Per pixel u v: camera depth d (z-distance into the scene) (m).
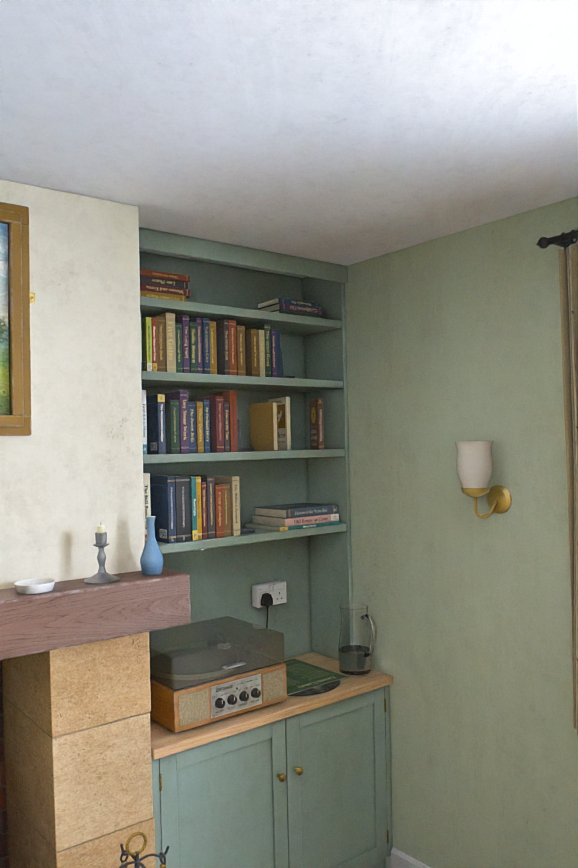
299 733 2.415
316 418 2.799
